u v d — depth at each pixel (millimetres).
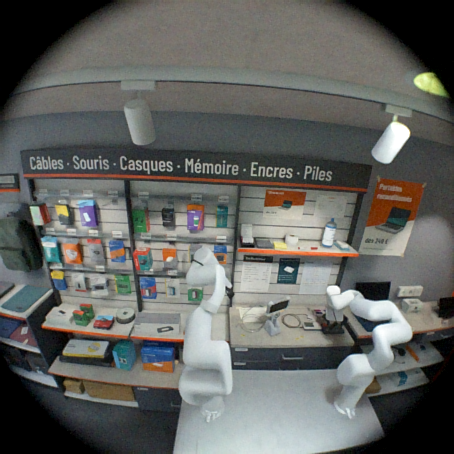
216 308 737
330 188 1335
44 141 1281
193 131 1297
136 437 1455
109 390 1586
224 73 516
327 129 1304
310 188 1333
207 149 1335
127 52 421
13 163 1316
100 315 1543
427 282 1727
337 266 1605
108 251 1526
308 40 341
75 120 1248
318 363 1439
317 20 273
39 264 1488
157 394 1528
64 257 1537
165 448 1409
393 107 546
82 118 1247
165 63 495
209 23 310
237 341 1356
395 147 570
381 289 1645
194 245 1472
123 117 1257
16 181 1353
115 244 1417
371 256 1618
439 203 1480
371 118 970
